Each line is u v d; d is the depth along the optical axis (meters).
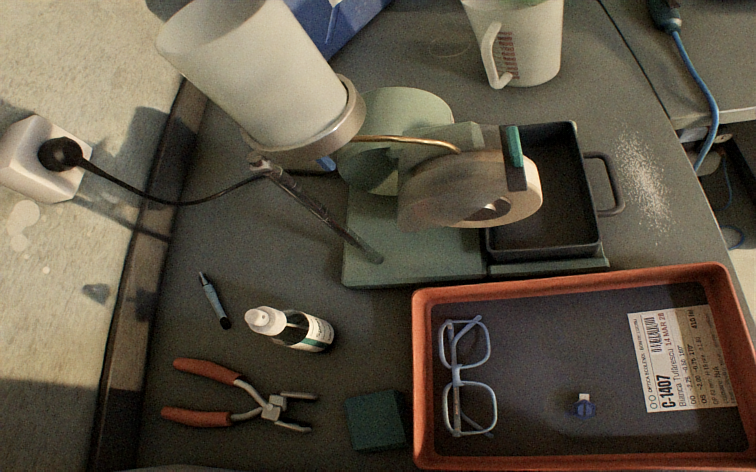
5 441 0.368
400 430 0.396
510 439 0.367
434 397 0.408
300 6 0.596
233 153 0.672
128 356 0.514
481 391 0.396
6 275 0.404
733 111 0.445
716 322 0.352
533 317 0.413
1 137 0.418
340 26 0.673
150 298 0.570
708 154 1.124
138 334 0.537
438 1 0.698
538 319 0.410
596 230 0.382
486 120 0.548
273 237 0.570
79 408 0.448
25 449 0.382
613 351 0.373
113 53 0.582
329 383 0.457
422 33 0.668
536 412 0.371
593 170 0.470
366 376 0.448
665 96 0.480
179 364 0.504
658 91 0.486
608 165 0.417
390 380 0.438
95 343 0.490
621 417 0.345
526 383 0.387
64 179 0.440
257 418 0.463
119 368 0.496
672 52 0.505
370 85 0.645
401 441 0.391
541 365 0.390
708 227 0.400
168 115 0.685
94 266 0.513
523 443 0.362
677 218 0.415
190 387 0.507
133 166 0.601
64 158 0.415
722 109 0.448
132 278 0.548
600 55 0.539
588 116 0.503
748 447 0.303
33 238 0.440
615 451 0.334
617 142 0.475
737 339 0.319
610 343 0.378
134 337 0.530
